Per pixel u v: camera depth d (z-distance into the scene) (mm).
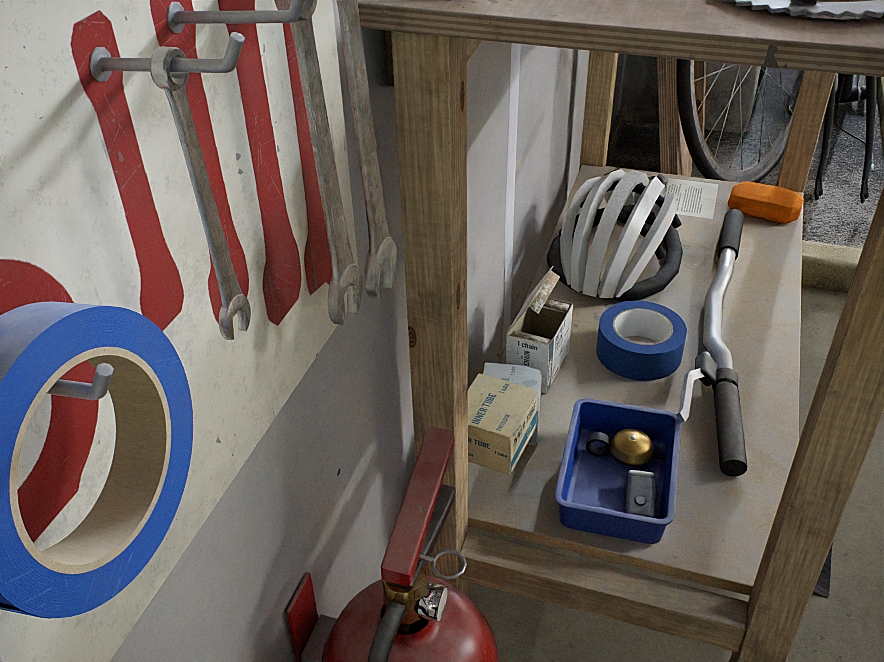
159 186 416
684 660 1211
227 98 459
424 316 801
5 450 285
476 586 1308
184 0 408
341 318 540
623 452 1060
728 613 945
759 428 1134
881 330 669
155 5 389
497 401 1005
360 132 534
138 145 394
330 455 754
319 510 753
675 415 1083
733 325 1300
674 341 1197
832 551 1349
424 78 659
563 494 1011
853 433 733
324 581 798
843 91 2431
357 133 535
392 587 658
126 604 454
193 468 493
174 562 492
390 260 609
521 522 1021
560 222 1533
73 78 349
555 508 1036
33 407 294
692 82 1842
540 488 1060
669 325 1229
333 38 567
